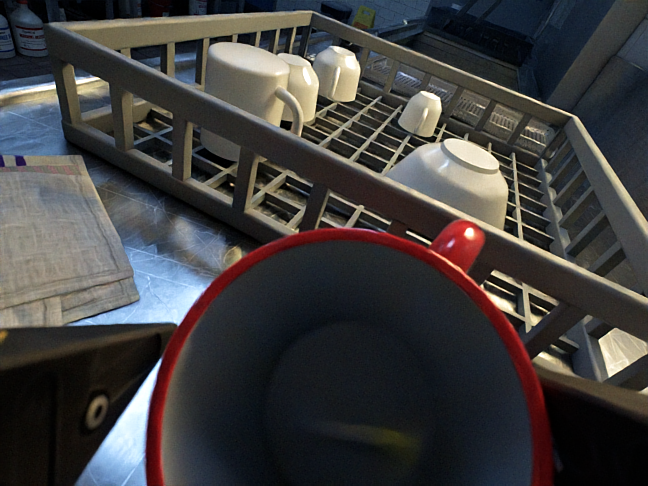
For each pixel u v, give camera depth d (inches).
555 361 11.42
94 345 2.38
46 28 10.67
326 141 17.99
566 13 80.62
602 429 2.21
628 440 2.02
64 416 2.15
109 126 14.08
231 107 9.78
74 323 8.16
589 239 14.51
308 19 25.27
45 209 9.64
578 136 19.94
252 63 12.57
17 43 89.17
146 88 10.33
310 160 9.41
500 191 14.50
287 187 14.75
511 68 64.43
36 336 2.31
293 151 9.48
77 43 10.50
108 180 12.10
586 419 2.35
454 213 8.73
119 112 11.30
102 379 2.55
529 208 19.73
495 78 64.45
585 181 25.93
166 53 15.10
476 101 33.58
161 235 10.89
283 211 13.45
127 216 11.10
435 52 66.23
